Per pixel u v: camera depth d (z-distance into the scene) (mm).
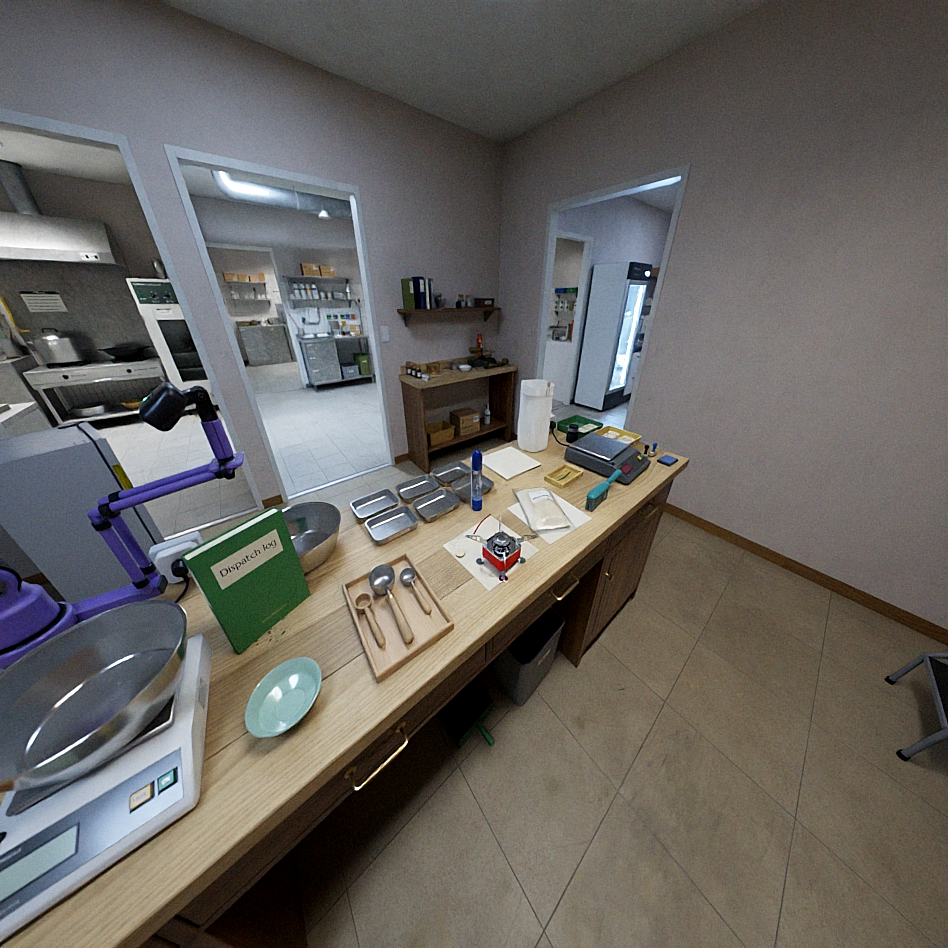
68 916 366
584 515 1046
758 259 1759
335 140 2101
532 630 1542
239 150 1835
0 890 356
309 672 583
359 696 569
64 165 3378
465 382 3557
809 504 1865
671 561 2095
